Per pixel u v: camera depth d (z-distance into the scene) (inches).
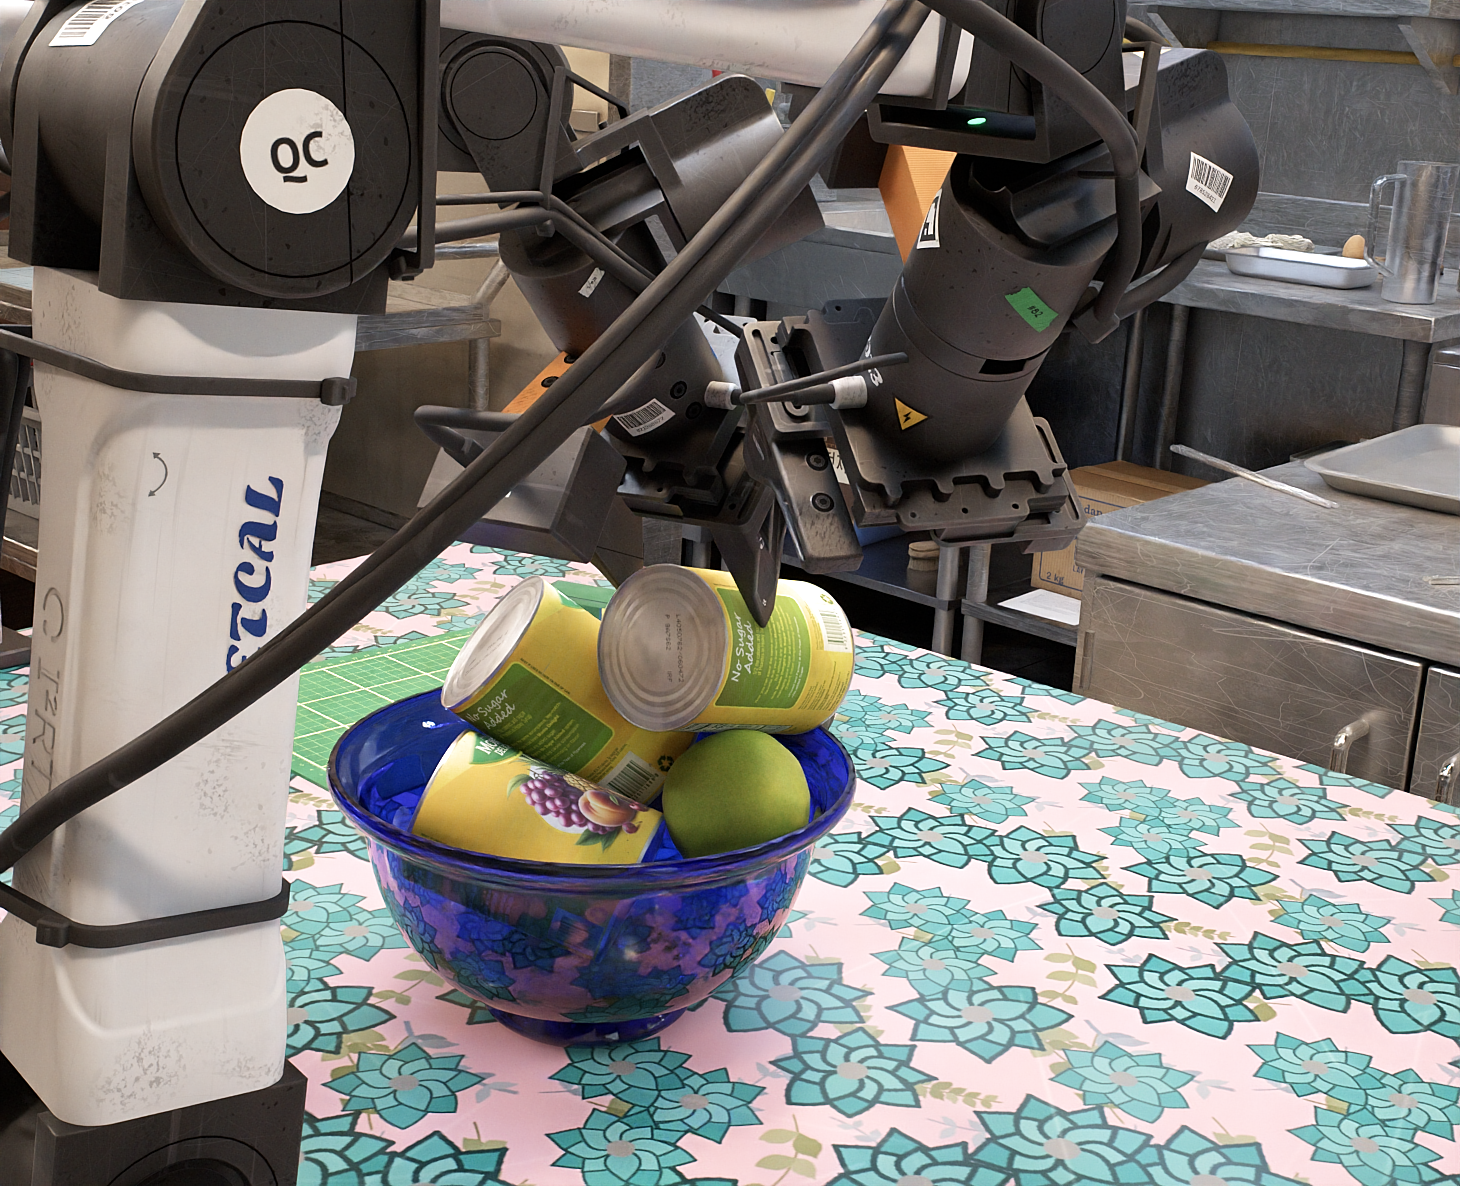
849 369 25.61
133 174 16.05
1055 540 27.83
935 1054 35.33
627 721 35.75
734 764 34.27
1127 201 23.37
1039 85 22.33
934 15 21.35
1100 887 42.66
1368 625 56.69
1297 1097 34.73
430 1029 35.12
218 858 18.50
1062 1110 33.79
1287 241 141.77
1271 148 151.21
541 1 18.42
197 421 17.12
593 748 35.66
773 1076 34.26
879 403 26.40
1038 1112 33.68
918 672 56.01
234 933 18.73
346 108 16.60
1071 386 166.64
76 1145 17.89
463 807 34.11
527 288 29.83
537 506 28.86
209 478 17.42
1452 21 137.82
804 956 38.67
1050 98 22.43
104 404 16.85
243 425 17.41
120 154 16.12
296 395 17.41
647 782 36.08
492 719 35.40
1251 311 123.74
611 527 34.87
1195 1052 36.01
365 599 15.66
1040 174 23.71
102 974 17.93
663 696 34.31
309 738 48.03
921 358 25.33
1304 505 66.58
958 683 55.29
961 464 26.78
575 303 29.76
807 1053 35.08
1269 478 69.41
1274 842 45.69
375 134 16.83
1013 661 154.97
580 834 34.13
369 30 16.56
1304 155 149.55
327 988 36.34
